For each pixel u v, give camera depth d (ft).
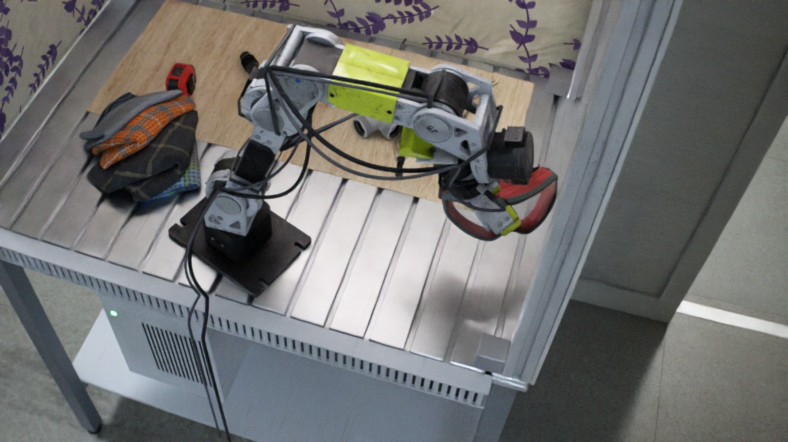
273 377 6.062
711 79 5.301
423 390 3.912
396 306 4.015
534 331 3.511
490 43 4.931
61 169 4.437
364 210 4.350
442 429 5.872
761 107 5.295
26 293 4.950
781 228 8.039
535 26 4.739
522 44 4.865
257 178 3.630
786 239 7.959
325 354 3.936
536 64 4.945
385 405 5.967
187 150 4.354
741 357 7.151
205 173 4.456
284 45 3.149
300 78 3.029
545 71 4.964
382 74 3.120
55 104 4.725
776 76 5.078
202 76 4.890
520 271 4.161
